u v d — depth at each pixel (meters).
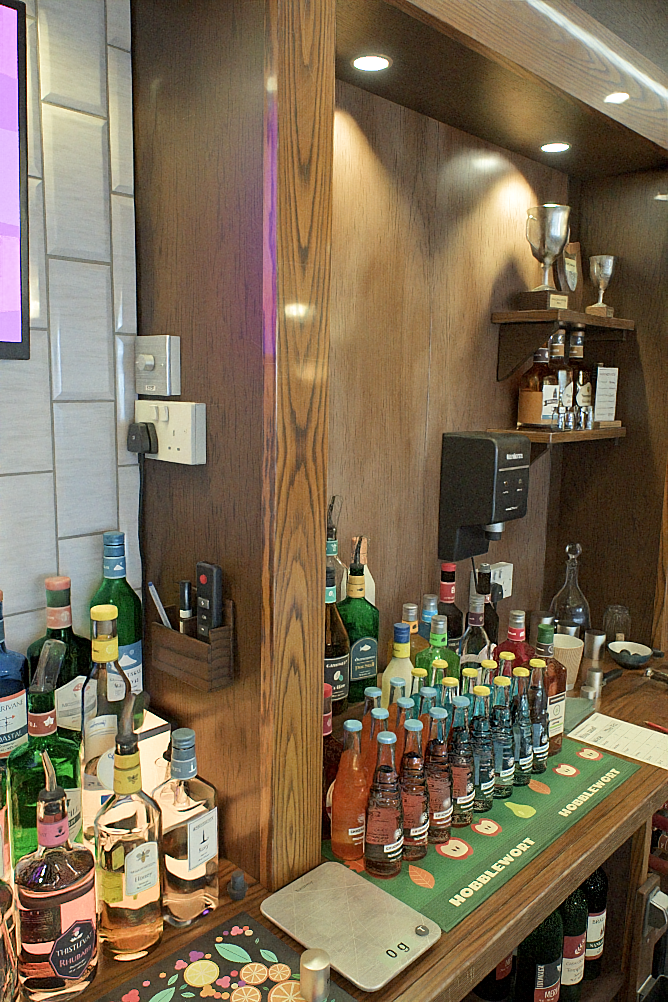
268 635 1.033
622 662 1.956
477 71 1.365
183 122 1.056
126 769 0.936
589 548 2.179
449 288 1.730
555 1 1.326
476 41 1.187
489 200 1.798
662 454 2.010
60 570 1.142
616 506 2.112
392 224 1.568
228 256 1.017
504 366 1.890
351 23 1.189
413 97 1.498
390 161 1.541
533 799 1.341
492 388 1.905
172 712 1.226
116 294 1.151
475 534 1.824
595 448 2.137
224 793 1.147
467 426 1.848
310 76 0.951
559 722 1.485
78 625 1.171
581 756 1.495
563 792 1.365
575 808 1.312
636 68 1.567
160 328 1.144
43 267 1.067
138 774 0.947
